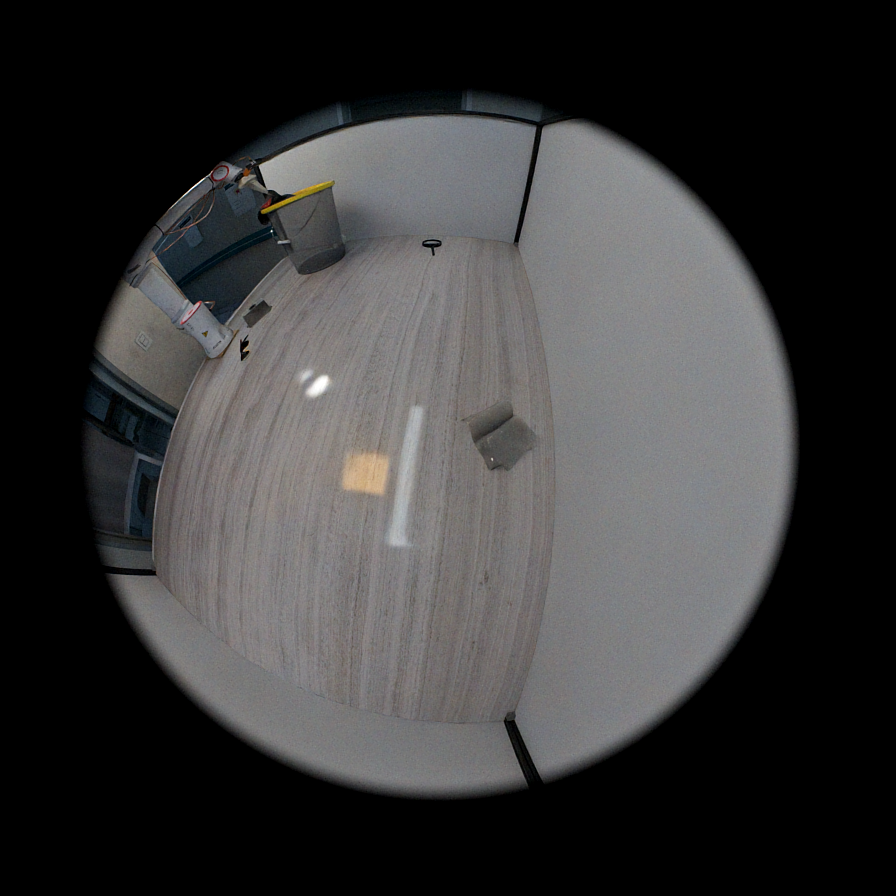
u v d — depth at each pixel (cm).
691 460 12.9
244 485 43.3
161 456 109.3
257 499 42.3
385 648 32.8
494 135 28.3
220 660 20.3
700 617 6.3
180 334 66.3
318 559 38.7
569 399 41.1
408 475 44.7
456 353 54.7
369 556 39.4
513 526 41.3
